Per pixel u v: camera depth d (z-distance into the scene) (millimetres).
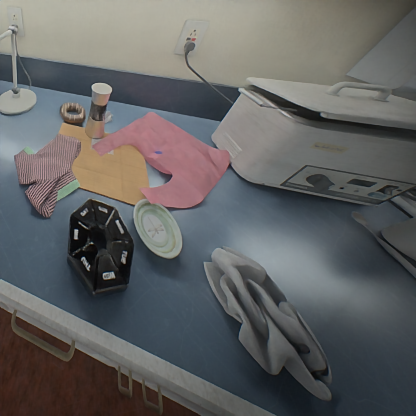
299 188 404
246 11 484
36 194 373
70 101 729
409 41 396
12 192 395
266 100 394
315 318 254
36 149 503
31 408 576
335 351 231
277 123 368
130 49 628
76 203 379
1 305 596
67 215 358
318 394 192
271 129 378
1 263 292
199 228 347
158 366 217
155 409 361
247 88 445
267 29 490
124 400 593
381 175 345
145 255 308
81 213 334
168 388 208
